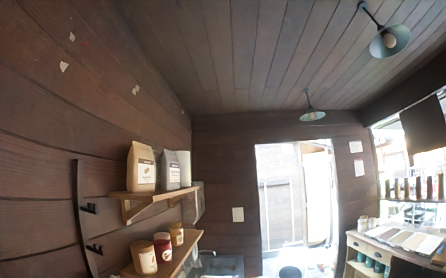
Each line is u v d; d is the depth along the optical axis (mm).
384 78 915
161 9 461
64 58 227
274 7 502
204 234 1362
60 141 247
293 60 856
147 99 753
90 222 304
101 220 354
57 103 232
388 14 364
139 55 638
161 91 927
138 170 469
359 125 1598
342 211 1365
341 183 1443
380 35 371
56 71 210
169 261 482
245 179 1491
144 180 493
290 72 981
